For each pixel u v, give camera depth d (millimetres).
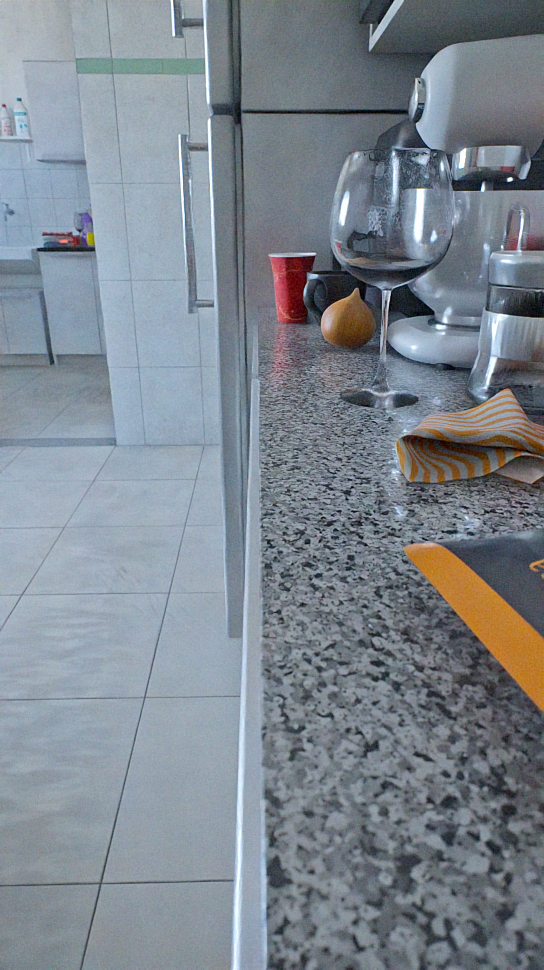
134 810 1204
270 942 151
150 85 2533
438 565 266
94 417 3596
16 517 2390
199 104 2563
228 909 1031
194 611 1814
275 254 1050
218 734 1380
